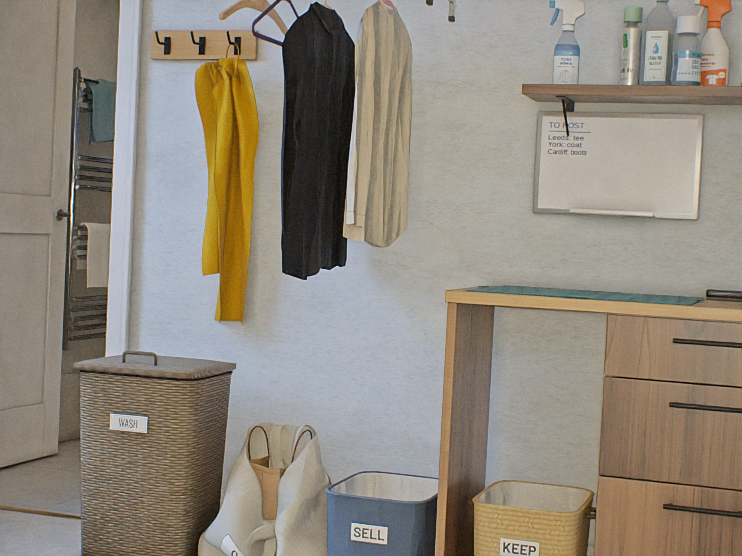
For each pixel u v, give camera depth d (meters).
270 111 3.920
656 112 3.556
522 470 3.696
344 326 3.859
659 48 3.448
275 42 3.519
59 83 5.183
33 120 5.052
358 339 3.845
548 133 3.640
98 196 5.807
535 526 3.233
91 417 3.653
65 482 4.797
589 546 3.631
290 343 3.915
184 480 3.604
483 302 3.231
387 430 3.823
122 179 4.063
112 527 3.651
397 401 3.811
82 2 5.602
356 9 3.826
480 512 3.286
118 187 4.068
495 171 3.703
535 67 3.660
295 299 3.907
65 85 5.224
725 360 3.049
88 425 3.660
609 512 3.143
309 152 3.452
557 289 3.555
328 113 3.568
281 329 3.923
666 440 3.096
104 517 3.657
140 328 4.076
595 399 3.626
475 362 3.505
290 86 3.371
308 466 3.619
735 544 3.050
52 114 5.170
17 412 5.050
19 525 4.109
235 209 3.959
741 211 3.490
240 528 3.512
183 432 3.588
